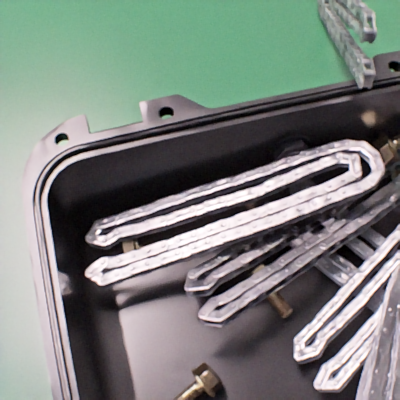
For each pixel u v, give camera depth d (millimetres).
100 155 303
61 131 309
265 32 421
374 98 318
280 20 426
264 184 327
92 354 310
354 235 323
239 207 359
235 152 329
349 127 335
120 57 414
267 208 320
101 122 392
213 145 319
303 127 325
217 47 416
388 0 434
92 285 338
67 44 420
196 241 319
